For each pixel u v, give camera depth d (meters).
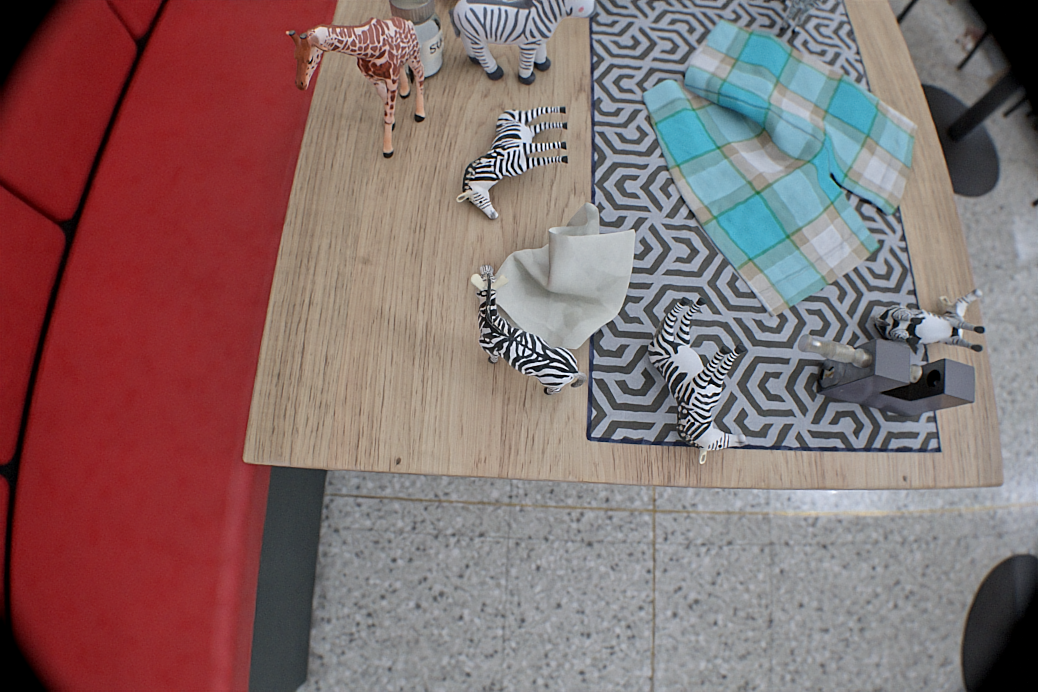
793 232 0.457
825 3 0.551
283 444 0.399
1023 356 1.236
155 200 0.761
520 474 0.399
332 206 0.455
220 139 0.793
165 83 0.823
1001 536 1.105
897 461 0.411
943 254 0.466
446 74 0.498
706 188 0.469
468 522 1.089
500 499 1.103
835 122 0.497
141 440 0.664
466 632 1.031
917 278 0.457
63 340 0.697
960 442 0.416
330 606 1.034
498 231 0.454
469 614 1.040
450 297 0.436
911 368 0.357
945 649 1.032
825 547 1.095
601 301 0.426
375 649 1.015
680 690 1.010
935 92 1.450
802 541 1.097
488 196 0.448
